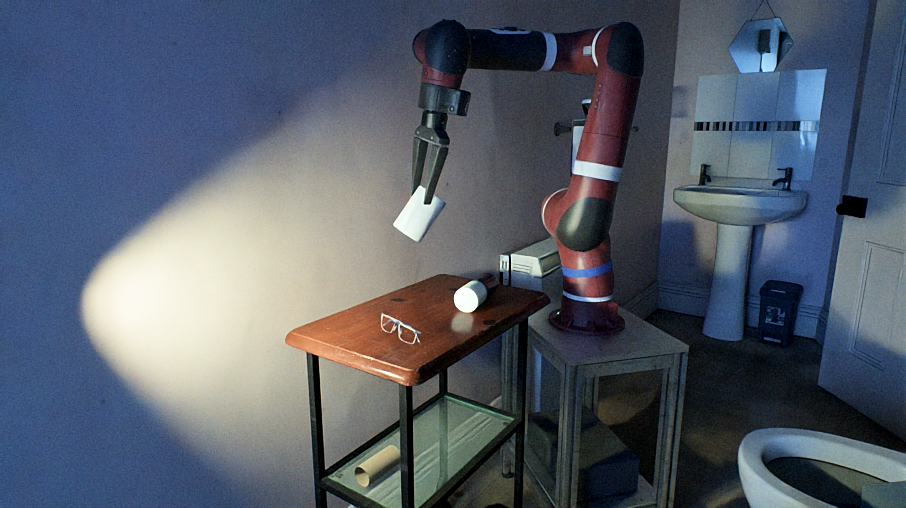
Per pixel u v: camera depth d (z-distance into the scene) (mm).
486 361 1848
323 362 1252
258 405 1122
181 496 1010
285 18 1057
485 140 1671
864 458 1234
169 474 985
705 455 1904
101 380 873
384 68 1288
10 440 784
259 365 1112
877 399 2093
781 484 1122
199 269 982
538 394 1863
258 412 1124
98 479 888
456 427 1748
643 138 2869
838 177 2775
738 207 2672
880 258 2086
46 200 782
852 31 2643
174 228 936
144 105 872
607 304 1445
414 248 1463
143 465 945
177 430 987
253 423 1118
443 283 1443
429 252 1518
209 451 1045
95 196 832
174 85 905
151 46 869
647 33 2713
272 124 1064
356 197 1269
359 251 1299
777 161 2917
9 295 761
